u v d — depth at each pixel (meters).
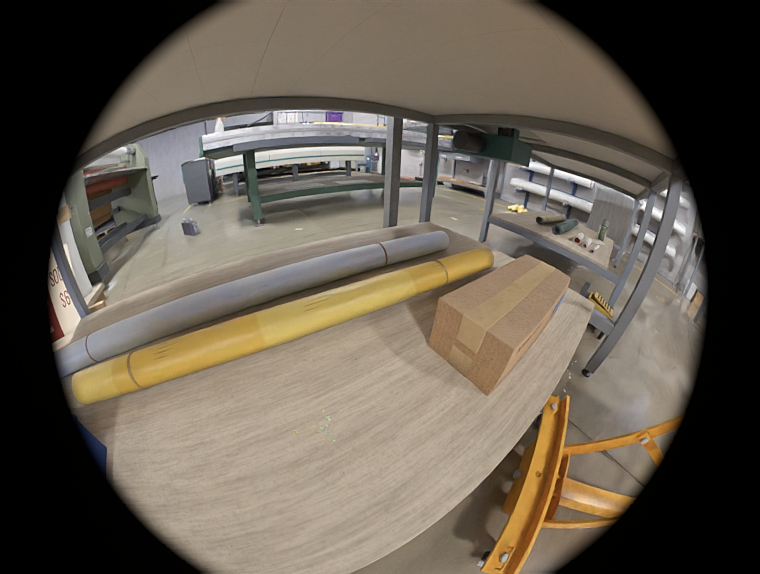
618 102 0.174
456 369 0.397
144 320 0.359
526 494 0.288
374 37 0.238
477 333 0.333
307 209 2.486
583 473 0.339
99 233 1.928
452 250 0.878
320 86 0.507
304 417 0.311
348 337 0.466
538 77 0.259
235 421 0.286
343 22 0.186
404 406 0.337
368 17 0.175
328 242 0.902
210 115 0.461
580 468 0.356
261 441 0.267
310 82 0.461
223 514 0.161
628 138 0.294
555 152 0.951
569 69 0.175
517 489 0.319
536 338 0.447
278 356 0.410
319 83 0.478
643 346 0.697
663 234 0.297
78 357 0.221
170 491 0.155
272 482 0.219
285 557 0.134
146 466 0.167
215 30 0.121
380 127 1.949
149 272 1.212
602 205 1.776
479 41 0.204
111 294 0.942
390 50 0.288
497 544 0.212
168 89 0.230
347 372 0.391
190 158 6.081
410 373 0.393
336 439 0.286
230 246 1.561
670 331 0.750
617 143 0.337
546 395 0.333
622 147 0.328
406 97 0.636
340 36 0.230
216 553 0.107
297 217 2.193
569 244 1.147
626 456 0.314
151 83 0.166
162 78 0.174
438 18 0.163
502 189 4.060
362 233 1.001
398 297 0.530
